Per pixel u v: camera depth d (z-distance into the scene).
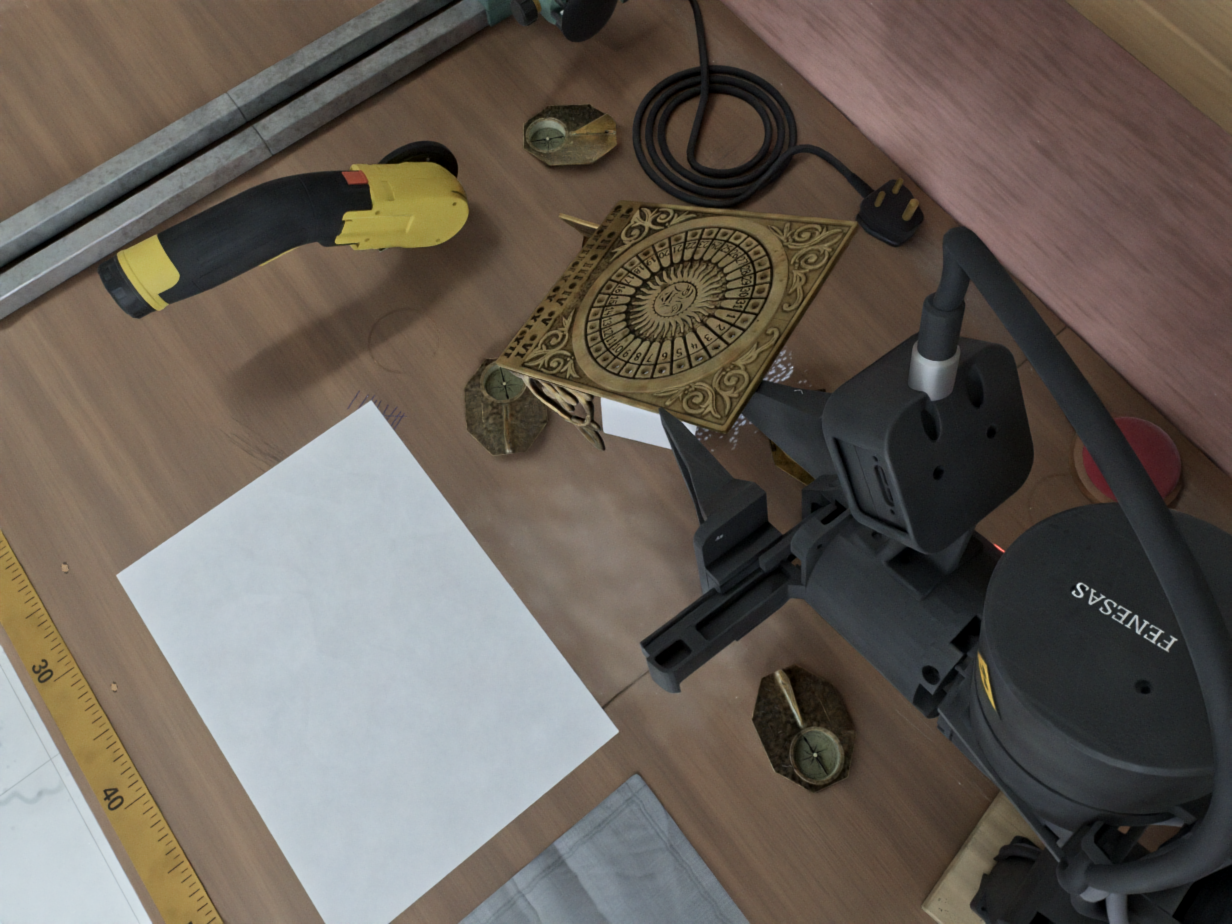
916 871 0.527
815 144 0.700
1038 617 0.191
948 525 0.226
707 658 0.290
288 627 0.576
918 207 0.653
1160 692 0.176
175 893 0.524
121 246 0.668
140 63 0.729
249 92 0.693
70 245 0.648
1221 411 0.583
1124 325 0.607
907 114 0.654
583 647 0.572
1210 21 0.284
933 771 0.546
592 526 0.598
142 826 0.537
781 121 0.700
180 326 0.649
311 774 0.546
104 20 0.745
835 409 0.224
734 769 0.547
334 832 0.535
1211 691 0.136
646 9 0.746
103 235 0.650
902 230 0.646
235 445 0.618
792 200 0.683
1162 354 0.595
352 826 0.536
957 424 0.218
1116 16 0.297
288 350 0.643
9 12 0.748
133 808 0.540
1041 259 0.633
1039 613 0.191
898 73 0.636
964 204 0.664
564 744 0.551
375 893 0.524
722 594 0.295
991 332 0.645
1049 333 0.157
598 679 0.565
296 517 0.600
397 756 0.550
